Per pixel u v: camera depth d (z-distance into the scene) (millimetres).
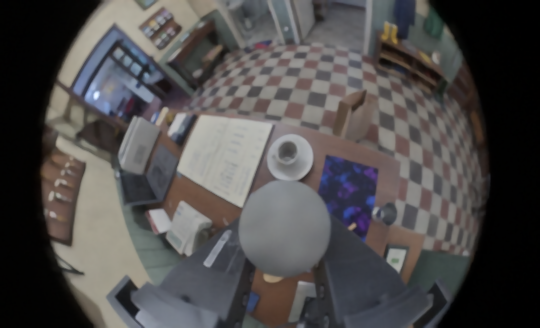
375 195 310
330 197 358
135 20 618
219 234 75
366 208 312
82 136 478
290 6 1104
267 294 330
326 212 53
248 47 2114
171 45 1413
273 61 1726
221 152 516
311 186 386
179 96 2461
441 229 459
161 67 1458
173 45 1444
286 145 407
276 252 51
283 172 415
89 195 273
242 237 55
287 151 422
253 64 1854
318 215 53
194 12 1359
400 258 378
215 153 532
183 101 2290
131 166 641
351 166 358
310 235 51
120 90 3508
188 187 546
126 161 599
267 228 55
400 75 947
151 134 733
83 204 203
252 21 2615
